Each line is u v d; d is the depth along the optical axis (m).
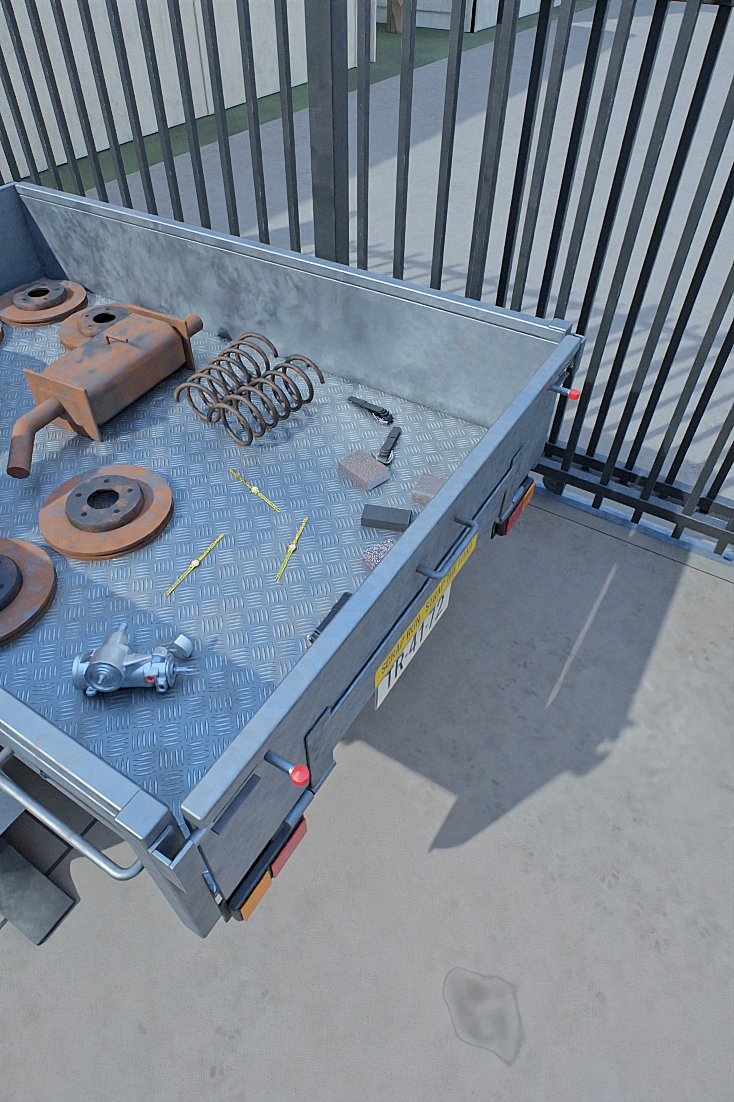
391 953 1.323
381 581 0.923
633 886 1.410
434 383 1.680
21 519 1.441
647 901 1.389
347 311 1.686
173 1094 1.163
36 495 1.495
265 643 1.216
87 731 1.091
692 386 1.702
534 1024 1.239
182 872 0.701
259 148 1.964
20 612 1.233
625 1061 1.198
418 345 1.635
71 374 1.569
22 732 0.761
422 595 1.149
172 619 1.253
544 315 1.915
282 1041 1.220
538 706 1.714
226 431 1.663
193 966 1.305
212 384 1.742
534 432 1.455
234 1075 1.184
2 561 1.292
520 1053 1.208
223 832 0.814
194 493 1.501
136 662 1.108
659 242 1.628
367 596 0.904
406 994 1.274
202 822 0.700
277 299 1.786
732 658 1.817
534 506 2.244
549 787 1.564
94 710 1.118
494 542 2.124
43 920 1.344
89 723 1.102
